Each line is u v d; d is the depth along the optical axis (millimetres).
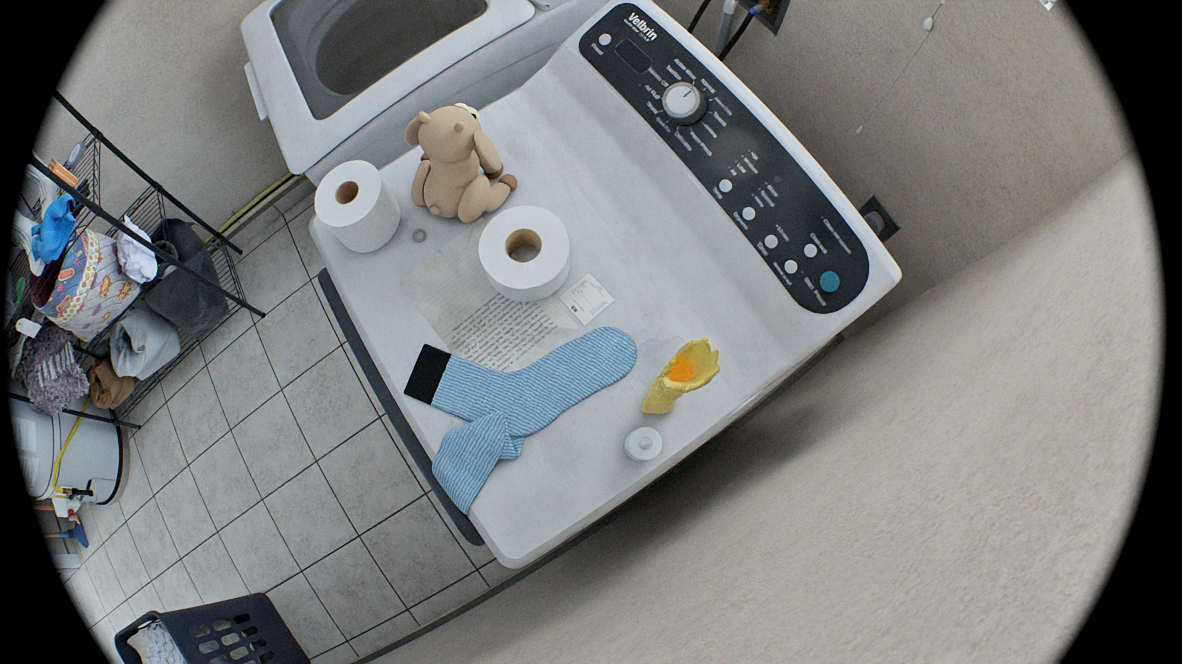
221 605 1223
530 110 892
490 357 785
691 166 779
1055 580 149
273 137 1602
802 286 725
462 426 743
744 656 338
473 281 814
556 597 981
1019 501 237
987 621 173
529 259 824
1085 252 420
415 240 826
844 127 1162
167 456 1638
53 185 806
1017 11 515
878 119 1038
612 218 841
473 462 732
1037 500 219
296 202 1903
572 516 730
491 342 791
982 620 177
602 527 1562
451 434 739
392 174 862
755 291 764
